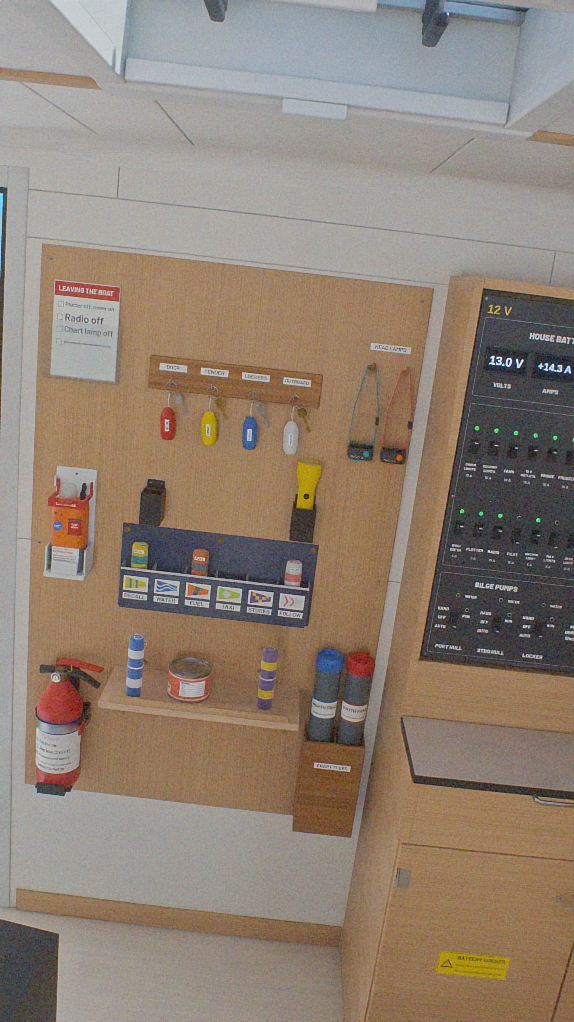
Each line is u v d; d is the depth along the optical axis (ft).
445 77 3.342
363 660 6.627
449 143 4.455
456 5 3.215
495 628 5.697
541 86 2.863
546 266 5.975
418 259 5.988
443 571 5.659
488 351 5.241
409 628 6.025
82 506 6.213
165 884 7.520
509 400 5.332
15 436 6.406
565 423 5.362
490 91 3.351
